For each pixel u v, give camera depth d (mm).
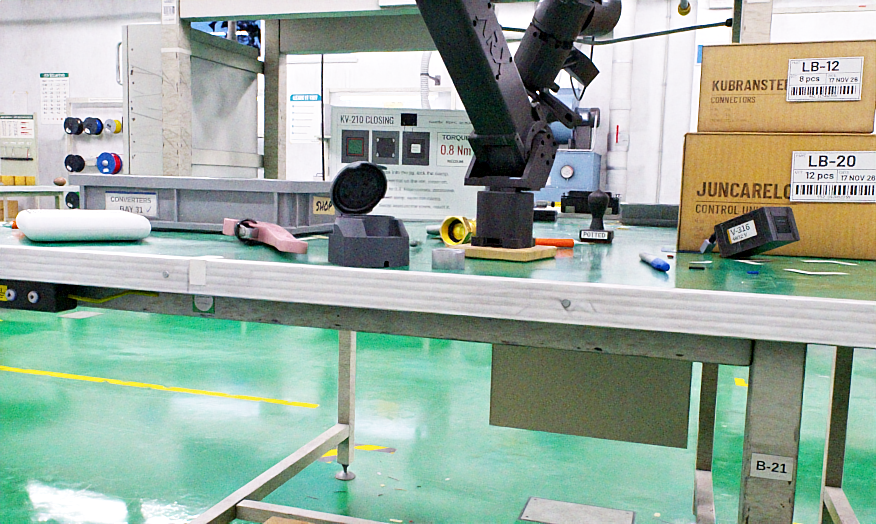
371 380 3491
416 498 2206
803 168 949
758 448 659
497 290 656
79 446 2546
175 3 1432
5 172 8905
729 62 981
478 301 662
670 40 7162
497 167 847
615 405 1665
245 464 2429
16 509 2060
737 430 2916
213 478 2309
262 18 1415
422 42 1683
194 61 1560
